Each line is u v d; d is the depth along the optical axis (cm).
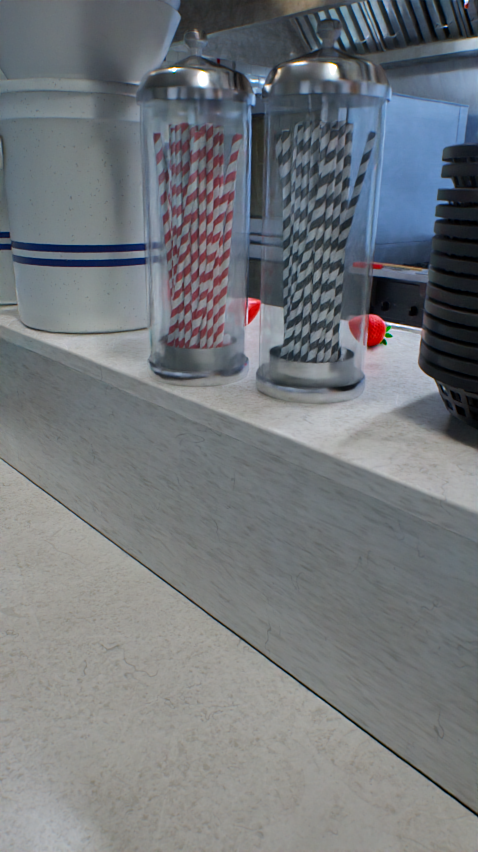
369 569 44.9
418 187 314.5
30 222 72.4
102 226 71.9
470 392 44.1
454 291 42.8
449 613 40.6
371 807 43.0
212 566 59.8
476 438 46.2
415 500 38.7
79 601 63.6
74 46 65.4
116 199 71.6
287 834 41.1
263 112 295.4
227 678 54.0
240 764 46.0
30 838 40.6
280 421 48.9
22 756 46.4
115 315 75.8
